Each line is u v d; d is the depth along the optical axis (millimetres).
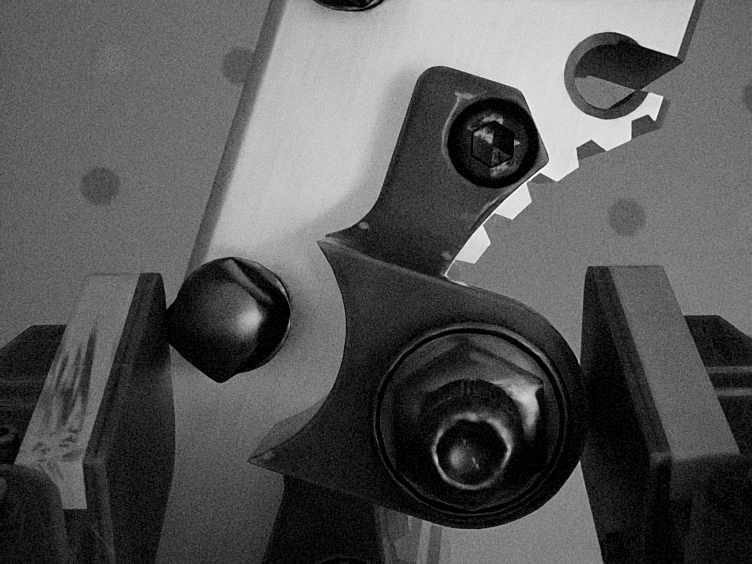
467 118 163
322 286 172
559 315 533
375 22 170
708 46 544
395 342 145
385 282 145
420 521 195
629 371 127
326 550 163
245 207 172
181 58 541
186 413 174
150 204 535
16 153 537
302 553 163
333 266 145
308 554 163
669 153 540
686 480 117
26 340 143
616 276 144
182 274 533
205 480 174
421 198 160
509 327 141
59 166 536
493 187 167
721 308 534
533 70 169
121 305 140
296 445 146
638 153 540
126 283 144
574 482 527
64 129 538
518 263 535
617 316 136
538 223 537
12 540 105
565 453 139
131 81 540
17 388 135
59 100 539
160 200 536
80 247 533
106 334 135
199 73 541
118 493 122
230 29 543
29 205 535
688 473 116
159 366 146
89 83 540
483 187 160
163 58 541
